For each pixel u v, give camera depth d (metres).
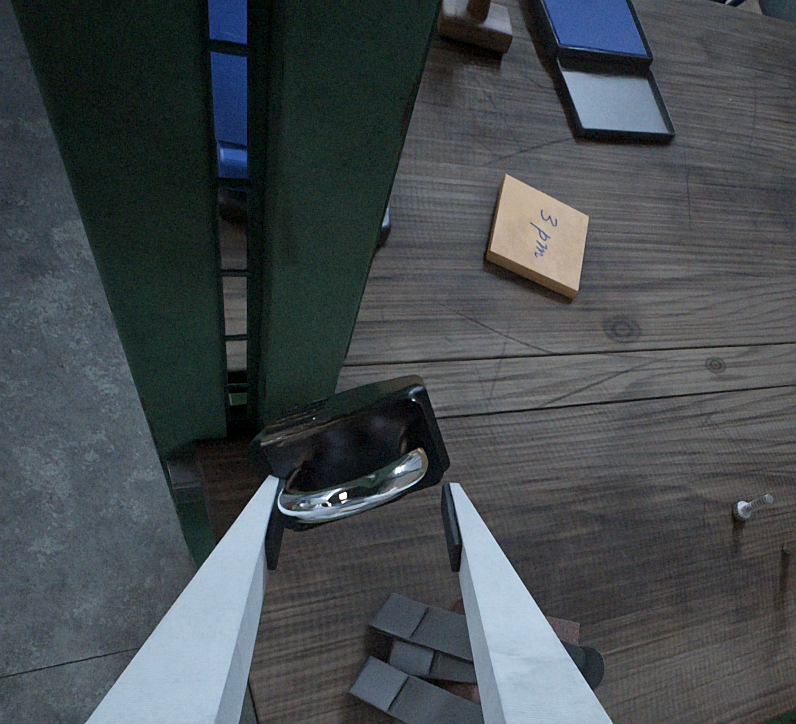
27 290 1.233
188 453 0.384
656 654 0.464
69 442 1.207
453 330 0.453
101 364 1.258
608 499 0.476
